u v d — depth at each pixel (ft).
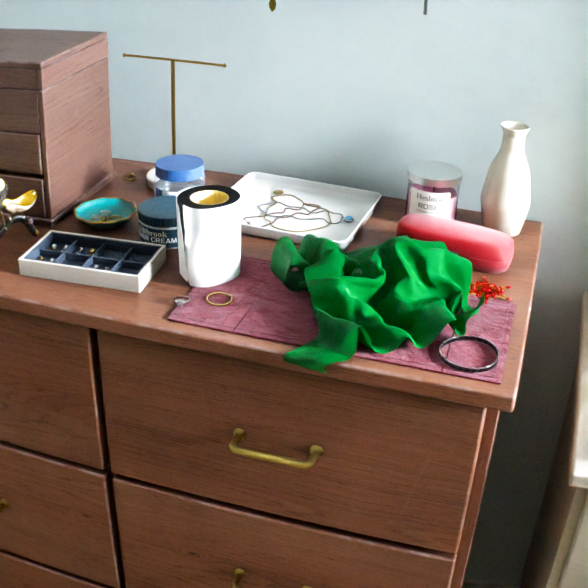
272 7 4.157
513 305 3.559
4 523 4.298
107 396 3.645
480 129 4.255
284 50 4.368
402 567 3.600
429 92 4.248
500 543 5.402
